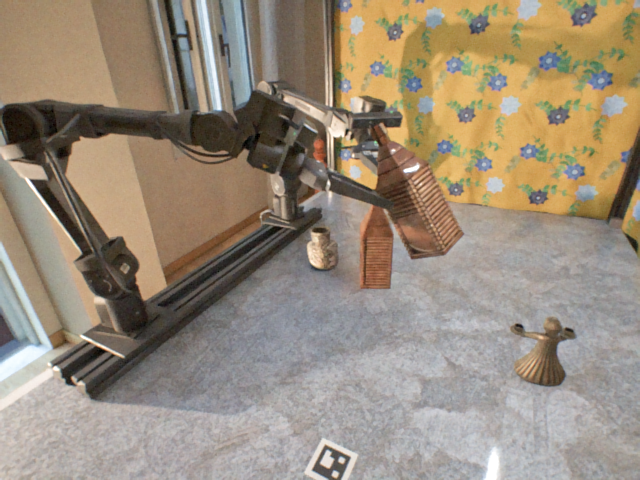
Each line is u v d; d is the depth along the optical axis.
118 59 2.132
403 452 0.509
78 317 1.922
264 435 0.541
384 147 0.604
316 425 0.553
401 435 0.532
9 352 2.039
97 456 0.522
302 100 0.942
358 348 0.701
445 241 0.608
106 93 1.756
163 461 0.511
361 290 0.884
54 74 1.540
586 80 1.087
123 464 0.510
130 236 2.006
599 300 0.809
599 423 0.537
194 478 0.488
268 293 0.888
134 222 2.015
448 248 0.607
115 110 0.533
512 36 1.133
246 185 3.471
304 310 0.820
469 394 0.593
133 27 2.184
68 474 0.500
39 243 1.764
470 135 1.295
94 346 0.680
